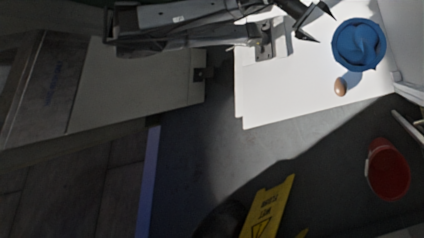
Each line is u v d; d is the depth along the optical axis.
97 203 1.182
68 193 1.199
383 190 1.056
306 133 1.316
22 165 0.774
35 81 0.637
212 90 1.410
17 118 0.589
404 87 0.526
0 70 0.714
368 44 0.516
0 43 0.650
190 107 1.370
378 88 0.668
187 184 1.215
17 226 1.143
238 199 1.190
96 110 0.771
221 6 0.382
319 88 0.667
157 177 1.227
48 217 1.158
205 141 1.297
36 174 1.232
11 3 0.830
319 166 1.251
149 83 0.995
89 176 1.229
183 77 1.205
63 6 0.986
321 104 0.649
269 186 1.213
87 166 1.248
